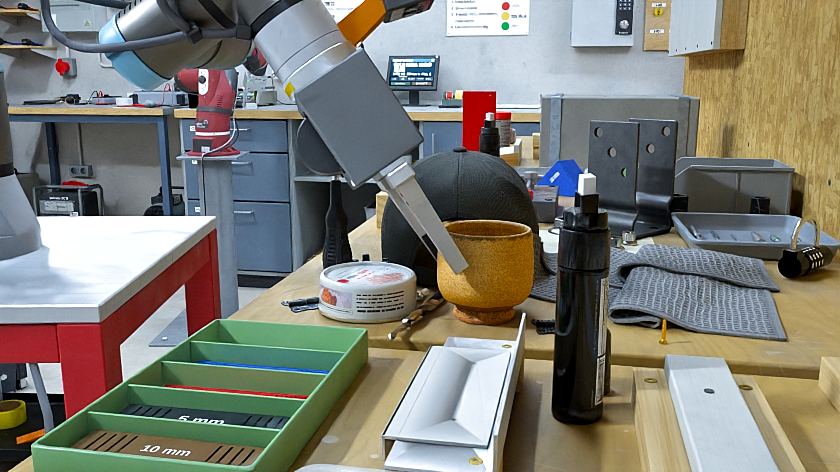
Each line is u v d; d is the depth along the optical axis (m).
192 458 0.383
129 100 4.233
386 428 0.388
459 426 0.390
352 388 0.502
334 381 0.469
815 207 0.988
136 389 0.451
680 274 0.729
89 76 4.536
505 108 3.789
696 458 0.344
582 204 0.426
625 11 3.773
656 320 0.612
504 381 0.451
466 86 4.109
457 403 0.417
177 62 0.619
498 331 0.611
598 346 0.440
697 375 0.436
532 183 1.142
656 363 0.560
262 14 0.588
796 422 0.453
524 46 4.007
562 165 1.269
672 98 1.487
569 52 3.968
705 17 1.568
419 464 0.356
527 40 3.998
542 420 0.456
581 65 3.969
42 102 4.308
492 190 0.727
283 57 0.593
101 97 4.323
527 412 0.466
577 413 0.447
